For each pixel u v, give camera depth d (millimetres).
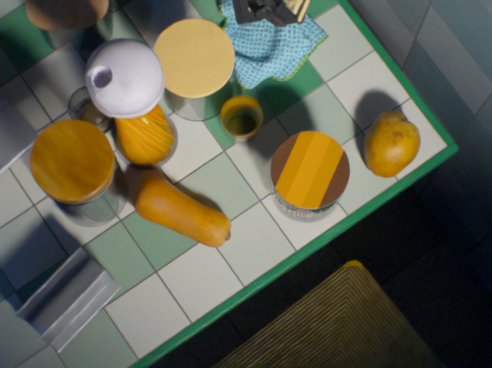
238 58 1581
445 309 2281
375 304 1831
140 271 1551
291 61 1609
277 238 1561
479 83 1641
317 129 1592
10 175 1578
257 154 1585
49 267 1551
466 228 2161
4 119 1583
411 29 1758
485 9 1461
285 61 1576
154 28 1622
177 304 1542
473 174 1923
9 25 1623
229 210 1568
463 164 1939
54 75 1607
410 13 1718
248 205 1570
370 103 1600
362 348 1821
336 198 1461
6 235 1560
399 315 1831
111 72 1290
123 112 1295
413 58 1834
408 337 1820
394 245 2308
